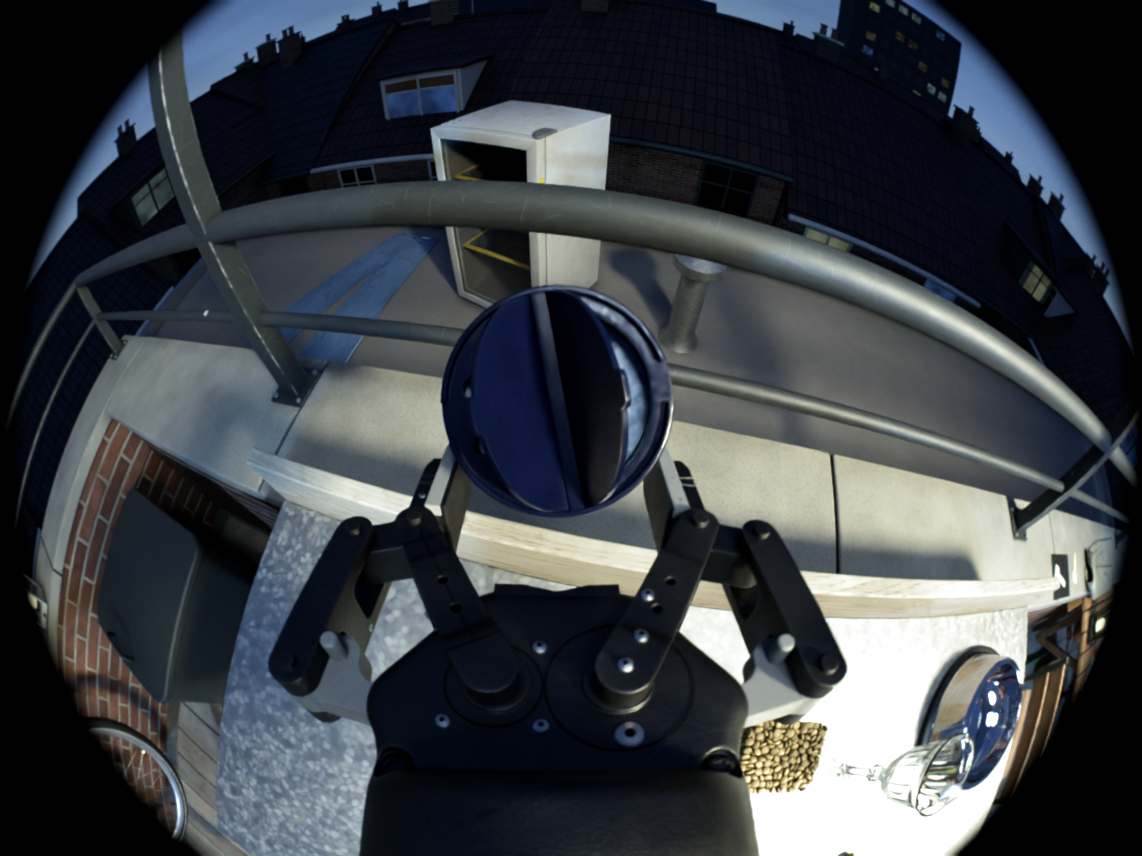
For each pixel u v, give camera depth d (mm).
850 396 1674
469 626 83
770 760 258
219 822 167
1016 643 295
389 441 583
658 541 140
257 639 329
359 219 313
